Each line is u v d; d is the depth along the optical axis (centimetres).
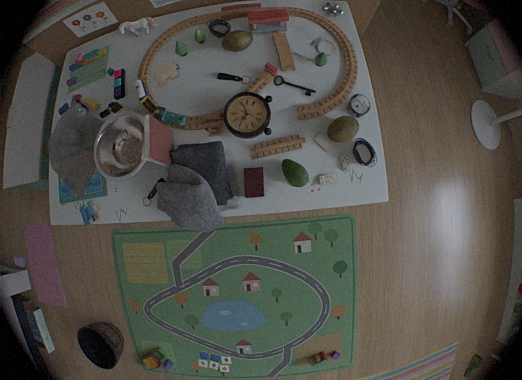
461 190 131.0
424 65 134.3
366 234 130.3
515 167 131.6
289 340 127.6
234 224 130.4
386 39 134.9
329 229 130.0
